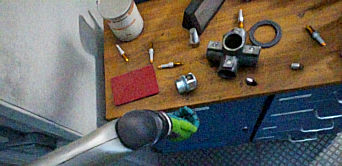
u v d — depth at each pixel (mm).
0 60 481
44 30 627
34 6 601
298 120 1013
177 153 1583
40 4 624
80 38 804
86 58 826
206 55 705
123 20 750
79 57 782
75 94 730
